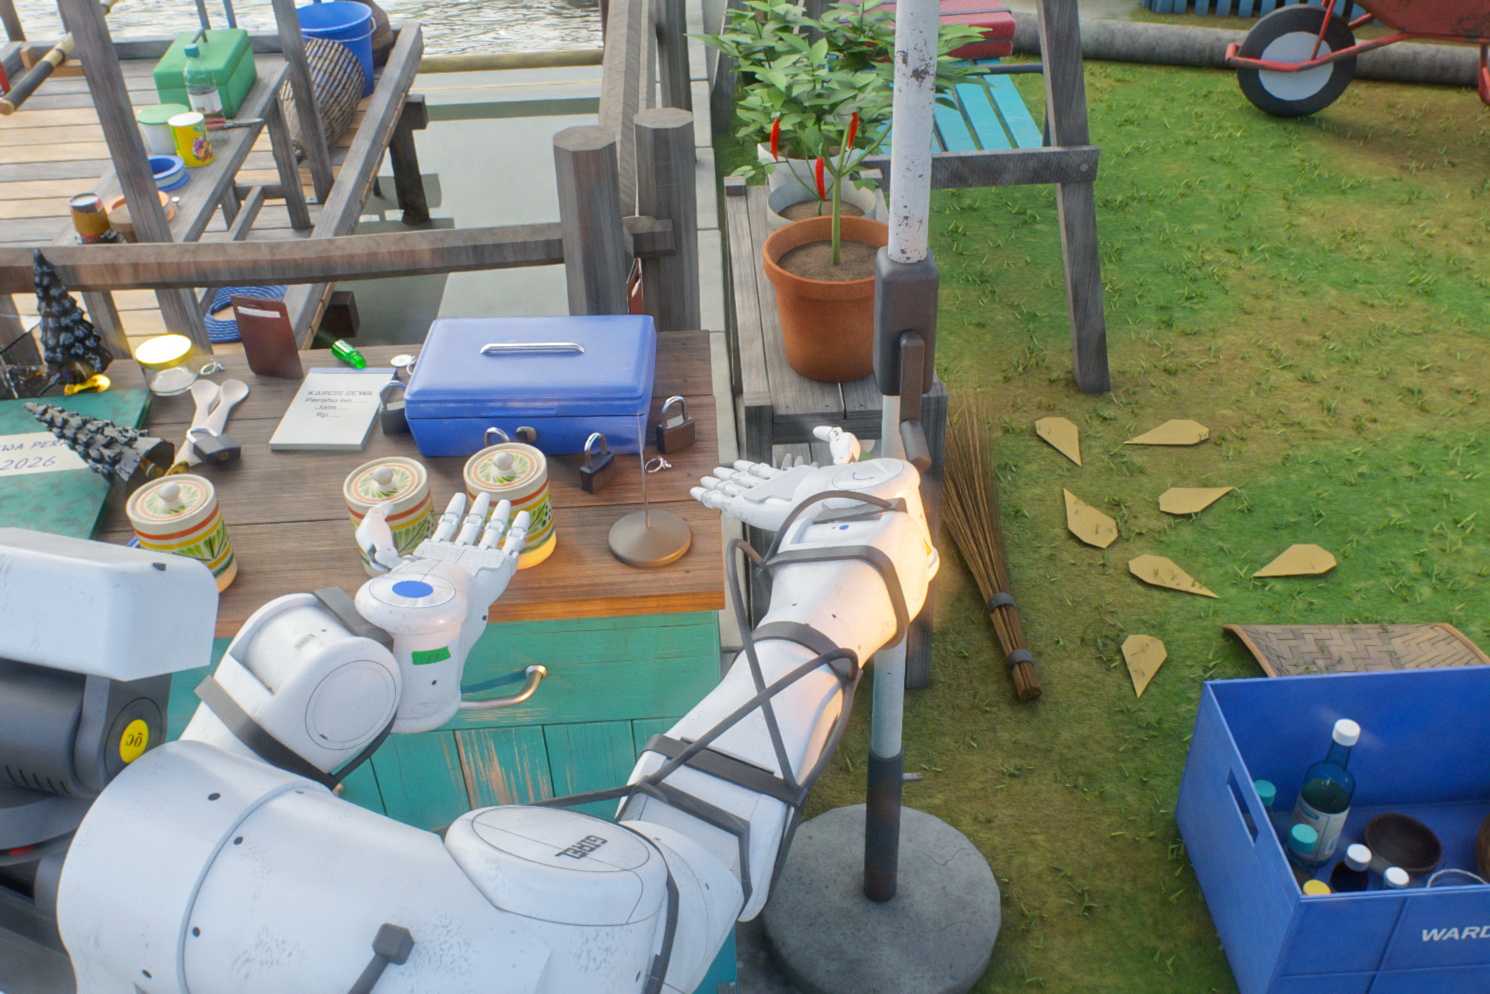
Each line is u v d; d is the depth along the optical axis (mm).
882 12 2066
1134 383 3150
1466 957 1777
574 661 1351
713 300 3212
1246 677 2403
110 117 2592
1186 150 4148
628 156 1959
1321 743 2065
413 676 964
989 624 2530
